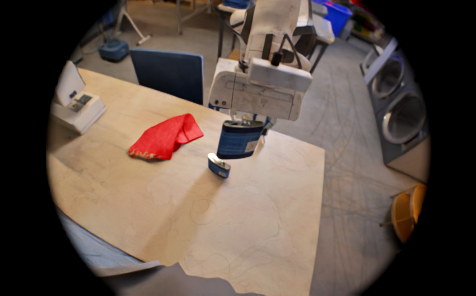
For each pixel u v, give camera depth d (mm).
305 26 351
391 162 1757
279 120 1954
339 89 2506
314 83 2469
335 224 1409
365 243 1345
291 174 725
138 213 557
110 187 584
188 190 626
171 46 2459
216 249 538
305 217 636
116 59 2076
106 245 458
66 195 533
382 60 2394
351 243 1335
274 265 535
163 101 835
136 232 524
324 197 1530
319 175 743
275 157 758
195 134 750
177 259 505
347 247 1313
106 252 392
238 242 559
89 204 539
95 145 658
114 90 830
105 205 549
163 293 178
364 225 1434
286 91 343
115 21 2652
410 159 1609
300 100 352
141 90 855
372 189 1650
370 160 1853
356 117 2217
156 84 1033
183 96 1103
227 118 837
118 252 454
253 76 227
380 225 1443
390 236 1399
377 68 2509
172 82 1024
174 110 815
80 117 626
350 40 3660
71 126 625
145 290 160
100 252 364
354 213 1485
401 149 1612
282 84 234
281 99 350
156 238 526
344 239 1347
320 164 775
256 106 348
